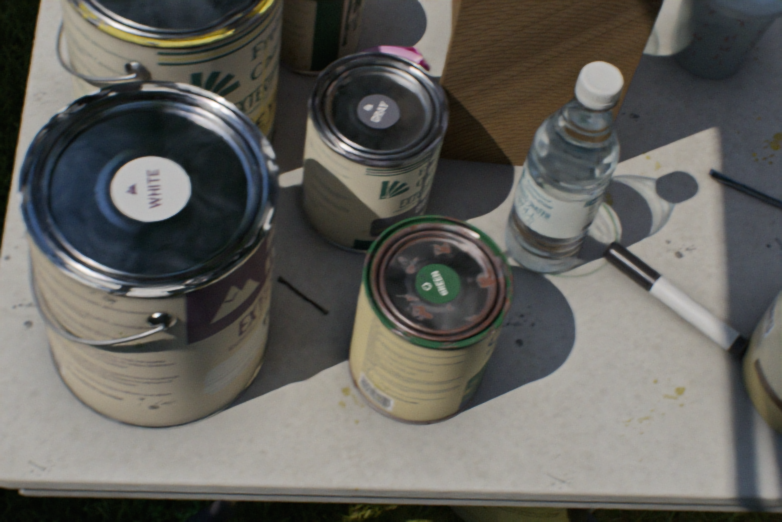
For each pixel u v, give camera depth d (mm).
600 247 1103
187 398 936
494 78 1041
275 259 1058
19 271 1023
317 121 988
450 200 1109
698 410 1032
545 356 1041
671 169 1156
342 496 987
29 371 980
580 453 999
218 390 951
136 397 925
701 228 1126
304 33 1117
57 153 858
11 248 1033
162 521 1669
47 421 961
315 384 1003
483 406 1010
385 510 1742
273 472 961
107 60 940
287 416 986
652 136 1173
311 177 1031
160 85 893
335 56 1149
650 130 1177
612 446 1006
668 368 1048
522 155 1124
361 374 982
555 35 997
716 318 1059
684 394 1038
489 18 983
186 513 1668
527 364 1035
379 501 997
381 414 996
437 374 927
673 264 1103
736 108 1203
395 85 1017
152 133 878
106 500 1678
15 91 1992
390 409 985
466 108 1073
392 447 983
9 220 1047
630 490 989
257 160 871
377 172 977
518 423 1006
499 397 1016
